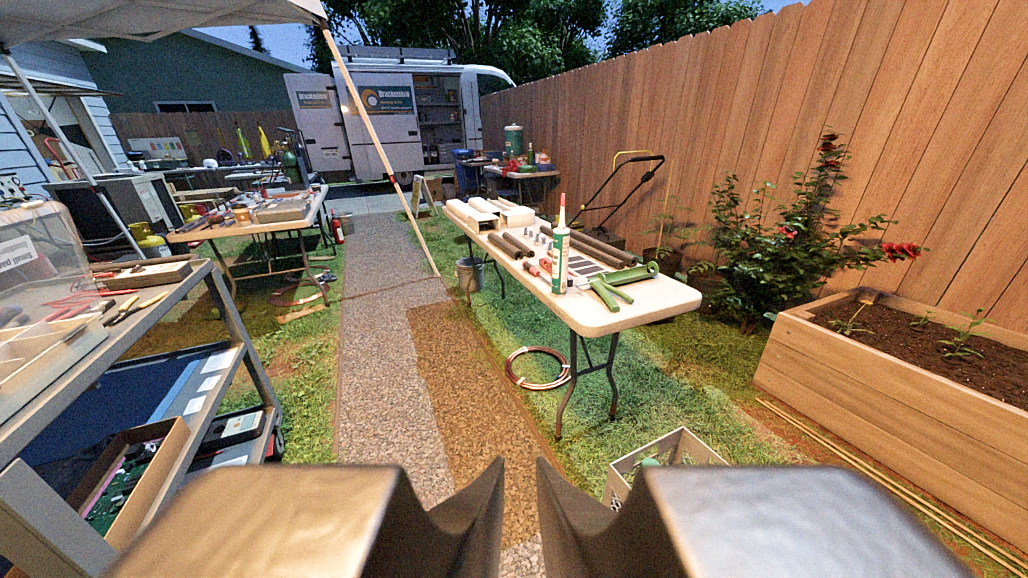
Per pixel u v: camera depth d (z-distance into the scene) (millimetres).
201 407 971
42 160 4012
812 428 1467
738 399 1632
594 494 1237
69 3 2155
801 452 1364
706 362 1891
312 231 4762
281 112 8048
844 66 1707
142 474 766
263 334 2318
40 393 571
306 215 2259
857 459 1311
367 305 2664
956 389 1088
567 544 62
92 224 3805
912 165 1560
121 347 683
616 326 938
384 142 7052
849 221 1805
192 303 2795
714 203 2491
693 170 2597
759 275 1636
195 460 1190
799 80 1885
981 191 1399
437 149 7854
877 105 1625
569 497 80
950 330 1461
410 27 11281
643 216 3169
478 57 12433
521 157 4746
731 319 2286
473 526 65
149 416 943
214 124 7686
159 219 4121
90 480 724
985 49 1326
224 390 1030
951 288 1524
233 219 2247
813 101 1845
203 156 7838
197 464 1176
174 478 750
